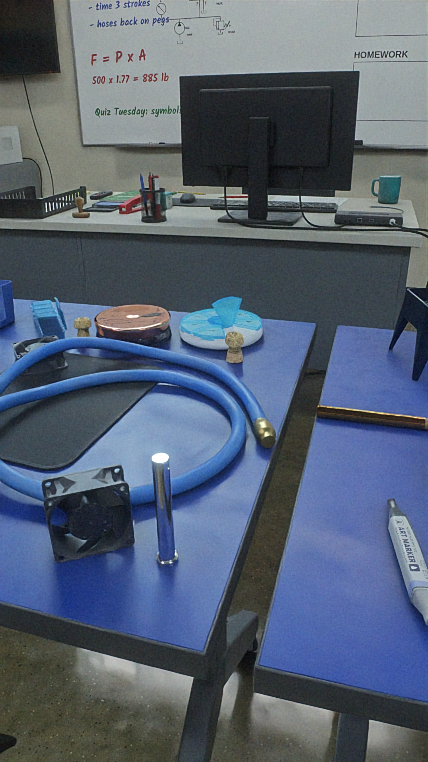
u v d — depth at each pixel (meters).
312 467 0.501
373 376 0.671
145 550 0.408
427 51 2.711
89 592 0.371
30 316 0.889
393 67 2.784
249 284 1.693
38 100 3.380
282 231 1.566
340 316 1.657
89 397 0.625
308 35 2.826
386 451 0.523
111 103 3.255
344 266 1.590
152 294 1.799
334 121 1.553
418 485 0.474
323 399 0.619
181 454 0.523
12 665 1.139
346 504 0.453
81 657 1.158
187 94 1.652
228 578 0.382
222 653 0.782
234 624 0.958
